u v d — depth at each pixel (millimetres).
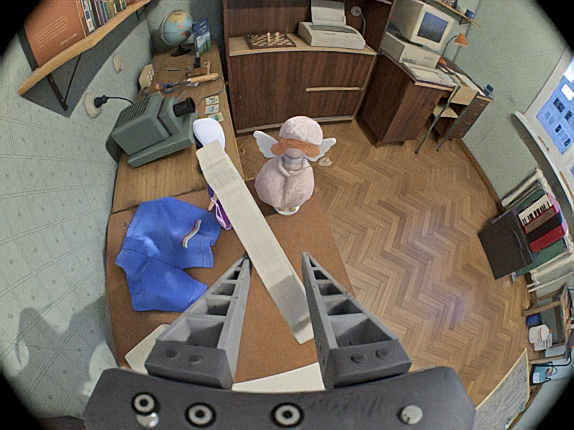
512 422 583
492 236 1324
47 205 272
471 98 1269
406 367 56
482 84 1420
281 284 131
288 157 388
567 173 768
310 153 378
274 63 1202
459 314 1180
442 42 1030
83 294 339
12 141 155
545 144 911
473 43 1265
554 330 809
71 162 368
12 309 121
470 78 1472
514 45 821
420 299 1230
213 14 990
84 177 427
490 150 1618
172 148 583
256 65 1182
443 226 1494
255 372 369
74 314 285
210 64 928
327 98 1590
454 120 1614
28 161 210
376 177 1638
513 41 805
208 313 96
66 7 107
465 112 1497
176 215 500
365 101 1673
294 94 1468
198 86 825
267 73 1257
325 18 1129
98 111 468
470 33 1225
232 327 79
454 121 1620
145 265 428
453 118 1616
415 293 1248
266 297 443
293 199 442
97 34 188
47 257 250
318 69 1331
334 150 1724
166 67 924
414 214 1518
